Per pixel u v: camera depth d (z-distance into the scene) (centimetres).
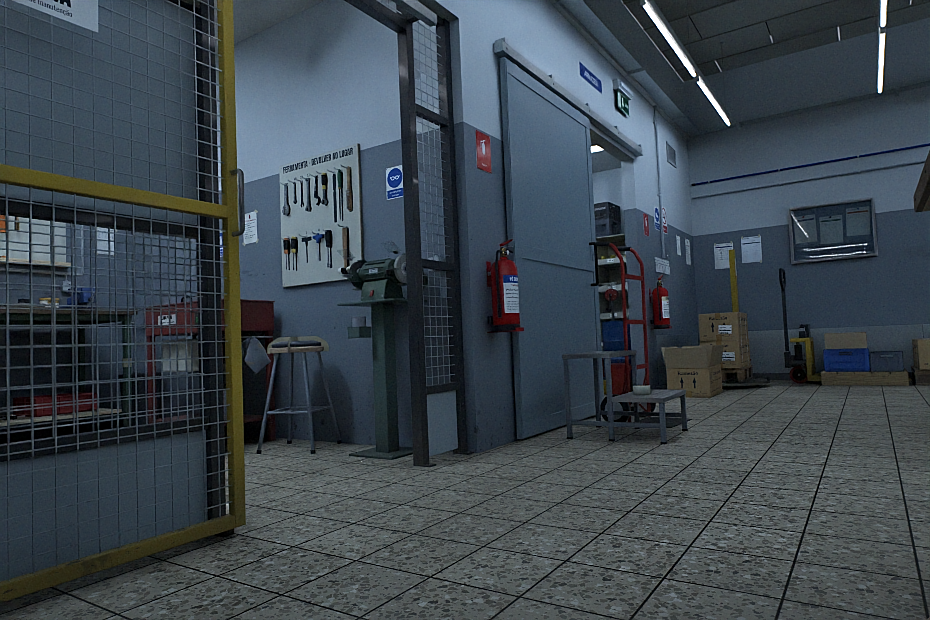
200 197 201.0
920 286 616.7
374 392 325.3
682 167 719.1
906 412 394.6
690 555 157.8
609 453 299.1
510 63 358.5
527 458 295.2
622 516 194.3
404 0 277.3
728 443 312.3
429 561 161.4
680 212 697.9
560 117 416.2
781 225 687.2
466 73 328.1
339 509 216.9
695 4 573.2
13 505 152.4
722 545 164.2
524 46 388.7
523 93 371.6
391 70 350.7
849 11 598.1
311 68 387.8
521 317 350.7
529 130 375.4
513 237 349.7
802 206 672.7
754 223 702.6
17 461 153.6
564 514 199.2
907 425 344.3
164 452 185.4
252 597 142.8
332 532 190.3
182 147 183.7
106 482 171.0
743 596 132.2
